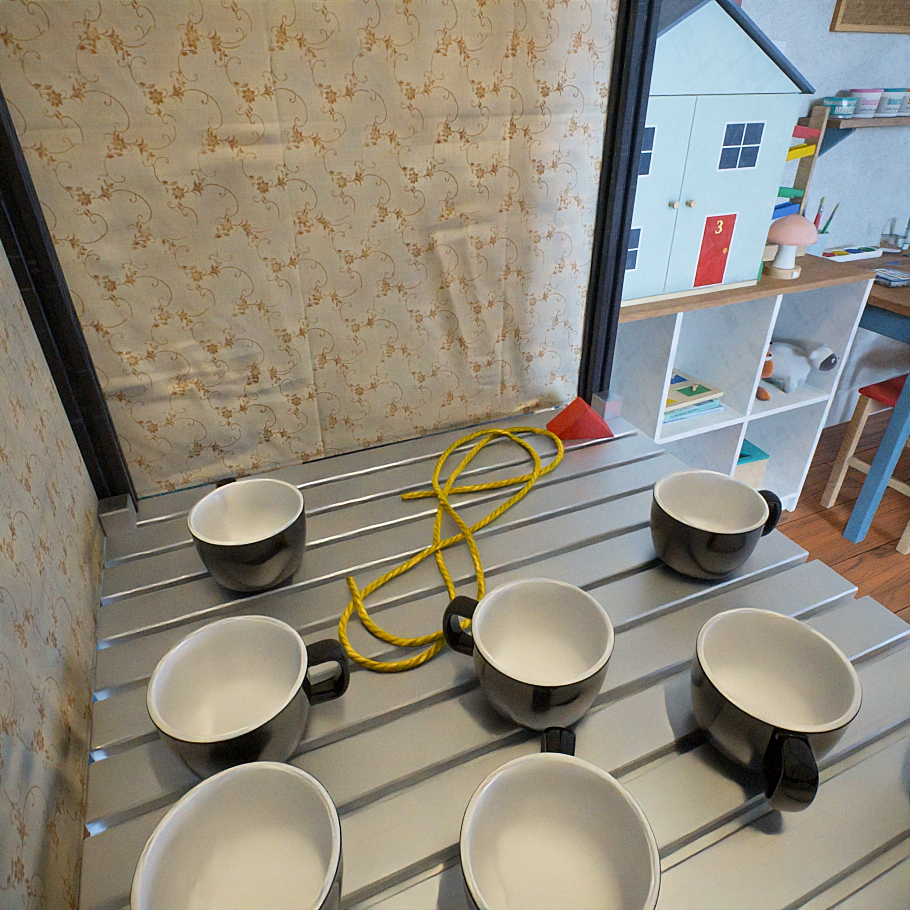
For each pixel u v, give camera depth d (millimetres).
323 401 685
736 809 376
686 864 350
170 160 521
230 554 490
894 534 1876
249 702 432
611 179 675
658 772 395
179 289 571
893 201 2010
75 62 467
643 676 458
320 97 544
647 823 305
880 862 361
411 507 636
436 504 640
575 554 574
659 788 387
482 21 568
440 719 428
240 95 520
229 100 518
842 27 1595
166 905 304
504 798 338
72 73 470
